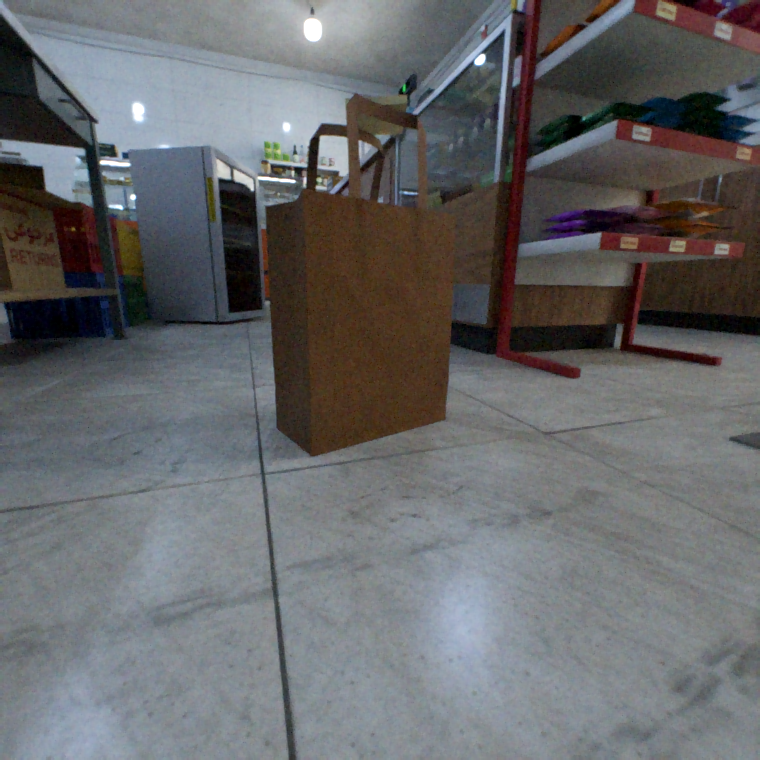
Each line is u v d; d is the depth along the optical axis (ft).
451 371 3.159
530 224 3.601
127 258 6.340
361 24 13.753
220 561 0.959
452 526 1.112
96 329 4.914
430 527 1.107
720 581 0.912
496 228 3.547
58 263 4.069
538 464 1.509
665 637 0.764
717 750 0.577
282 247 1.582
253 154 16.745
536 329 4.092
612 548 1.025
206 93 15.690
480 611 0.821
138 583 0.886
